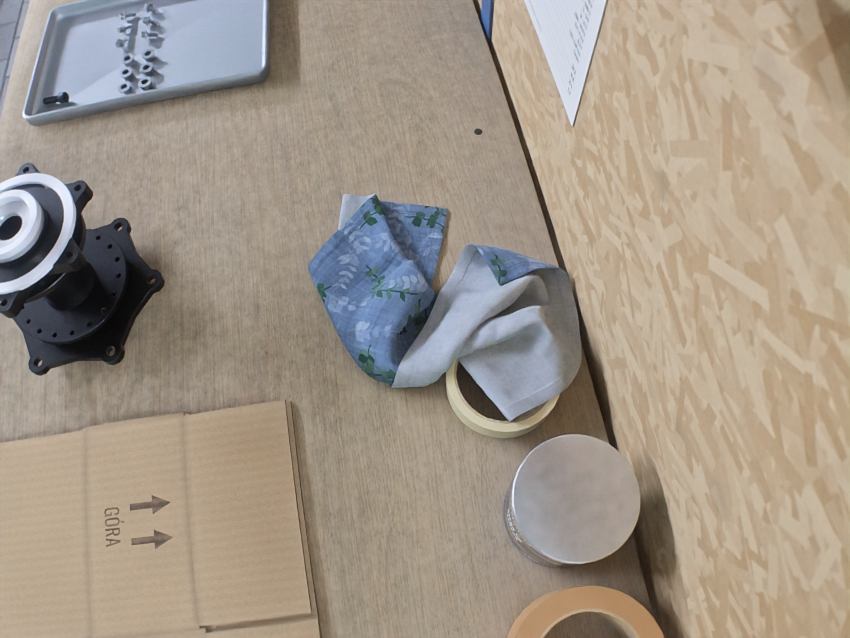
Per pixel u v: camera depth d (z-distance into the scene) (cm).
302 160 64.9
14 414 54.0
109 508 49.8
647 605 46.7
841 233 21.3
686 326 36.0
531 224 61.1
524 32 58.2
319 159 64.9
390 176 63.8
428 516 50.2
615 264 46.3
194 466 51.3
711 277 32.1
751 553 31.3
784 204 24.5
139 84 68.9
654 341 41.3
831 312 22.6
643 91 35.9
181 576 47.6
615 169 42.8
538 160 62.5
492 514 50.1
